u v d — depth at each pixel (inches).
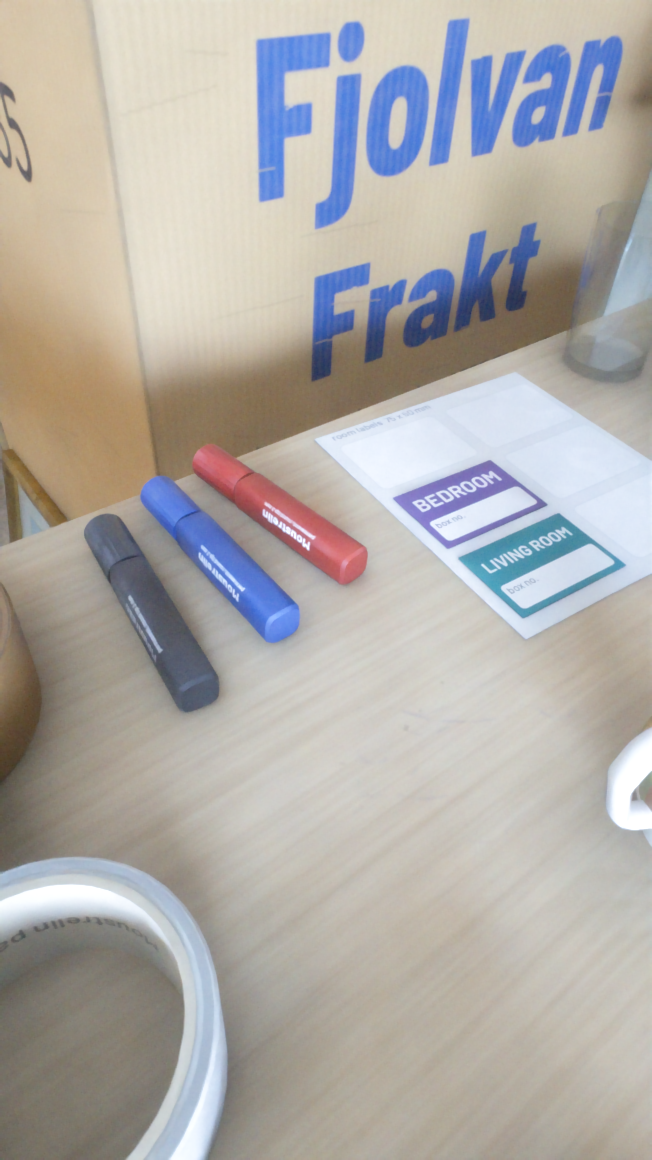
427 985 10.06
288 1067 9.34
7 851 11.07
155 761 12.21
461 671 13.83
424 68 22.27
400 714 13.09
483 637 14.44
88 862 9.00
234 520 16.50
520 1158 8.85
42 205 23.45
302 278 24.00
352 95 21.37
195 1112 7.36
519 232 28.99
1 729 11.36
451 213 26.26
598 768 12.53
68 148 20.13
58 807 11.58
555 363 22.12
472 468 18.14
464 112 24.10
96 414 27.63
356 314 26.31
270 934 10.42
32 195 23.80
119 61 17.35
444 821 11.72
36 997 9.76
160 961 9.68
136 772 12.06
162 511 15.63
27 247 26.23
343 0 19.66
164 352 22.48
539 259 30.65
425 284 27.51
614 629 14.75
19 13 19.27
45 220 23.77
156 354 22.36
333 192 22.85
